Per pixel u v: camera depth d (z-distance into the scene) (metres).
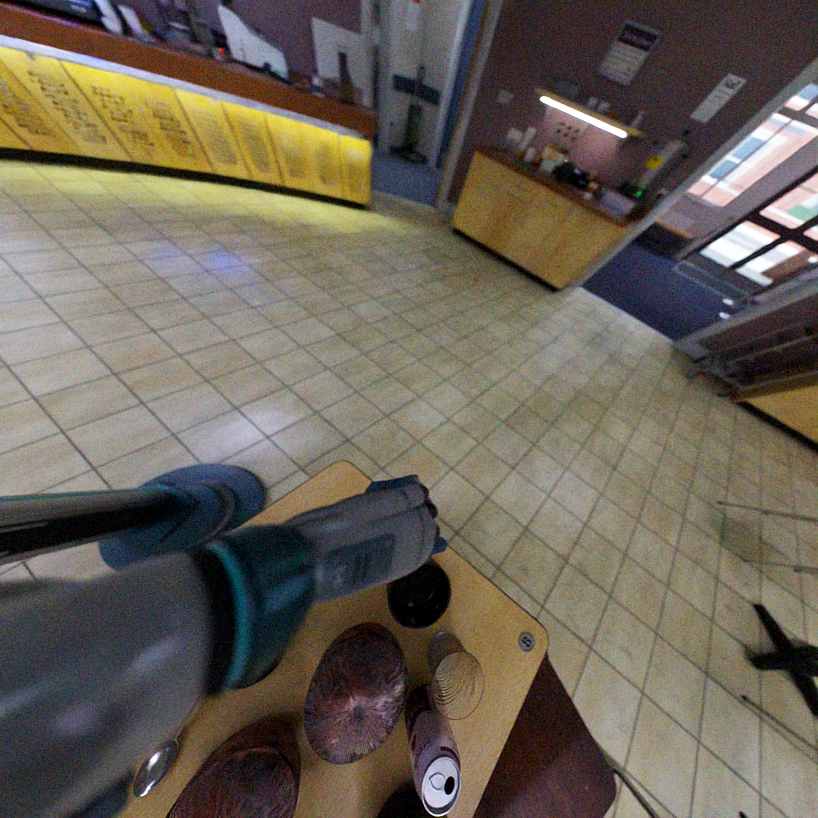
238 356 1.391
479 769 0.358
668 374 2.420
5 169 1.766
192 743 0.314
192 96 1.802
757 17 1.389
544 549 1.212
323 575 0.107
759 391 2.285
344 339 1.653
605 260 2.623
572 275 2.494
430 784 0.279
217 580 0.079
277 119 1.988
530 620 0.473
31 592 0.067
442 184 3.128
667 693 1.013
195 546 0.882
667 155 1.768
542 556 1.192
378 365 1.600
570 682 0.959
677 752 0.922
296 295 1.774
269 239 2.064
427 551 0.150
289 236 2.159
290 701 0.351
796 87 1.450
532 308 2.490
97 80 1.640
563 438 1.638
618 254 4.218
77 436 1.011
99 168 2.039
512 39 1.976
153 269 1.589
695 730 0.970
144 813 0.282
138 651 0.056
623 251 4.391
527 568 1.146
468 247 2.921
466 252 2.834
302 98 1.865
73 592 0.063
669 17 1.538
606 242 2.138
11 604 0.061
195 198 2.133
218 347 1.392
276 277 1.828
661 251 5.053
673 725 0.962
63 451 0.974
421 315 1.994
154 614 0.062
